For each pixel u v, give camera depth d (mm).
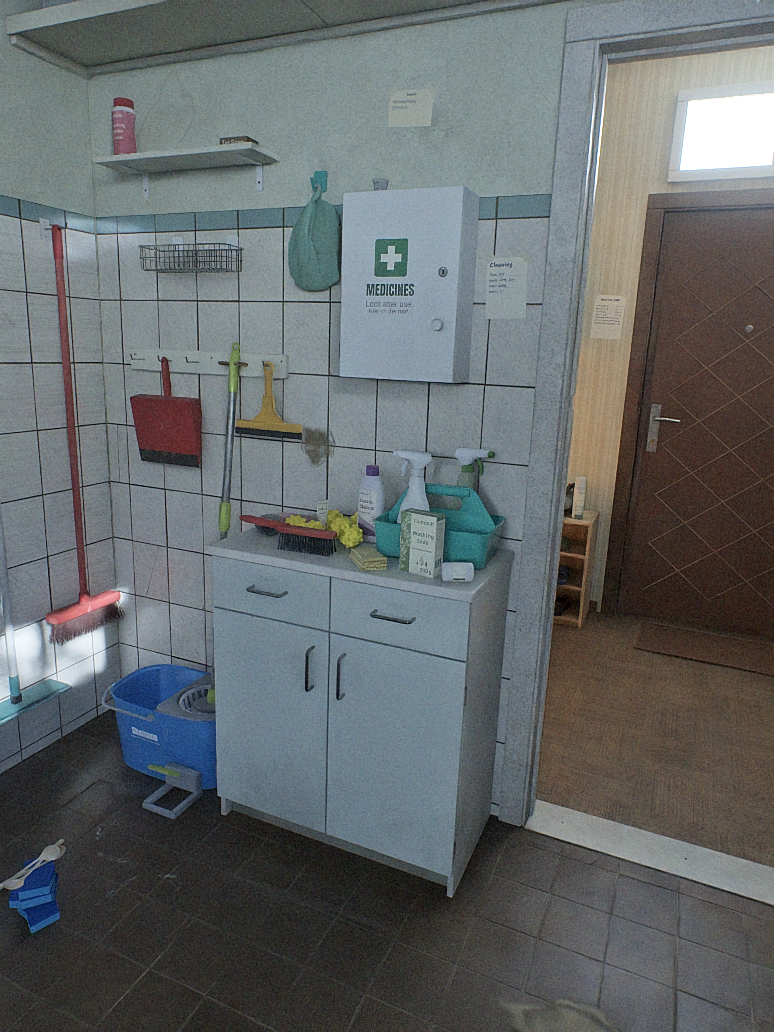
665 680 2973
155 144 2077
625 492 3555
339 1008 1438
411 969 1535
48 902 1644
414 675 1636
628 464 3522
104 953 1545
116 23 1803
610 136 3276
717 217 3194
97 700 2499
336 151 1851
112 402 2346
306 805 1853
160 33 1851
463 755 1658
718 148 3102
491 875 1824
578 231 1642
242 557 1761
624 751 2422
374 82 1774
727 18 1436
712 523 3452
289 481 2118
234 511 2225
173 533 2350
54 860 1814
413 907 1707
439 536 1600
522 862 1873
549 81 1608
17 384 2043
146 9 1720
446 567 1569
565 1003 1467
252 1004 1439
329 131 1848
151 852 1856
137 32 1850
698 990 1512
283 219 1955
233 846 1890
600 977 1534
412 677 1640
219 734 1932
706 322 3289
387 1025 1406
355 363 1803
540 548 1822
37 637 2223
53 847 1675
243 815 2017
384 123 1784
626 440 3503
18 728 2202
